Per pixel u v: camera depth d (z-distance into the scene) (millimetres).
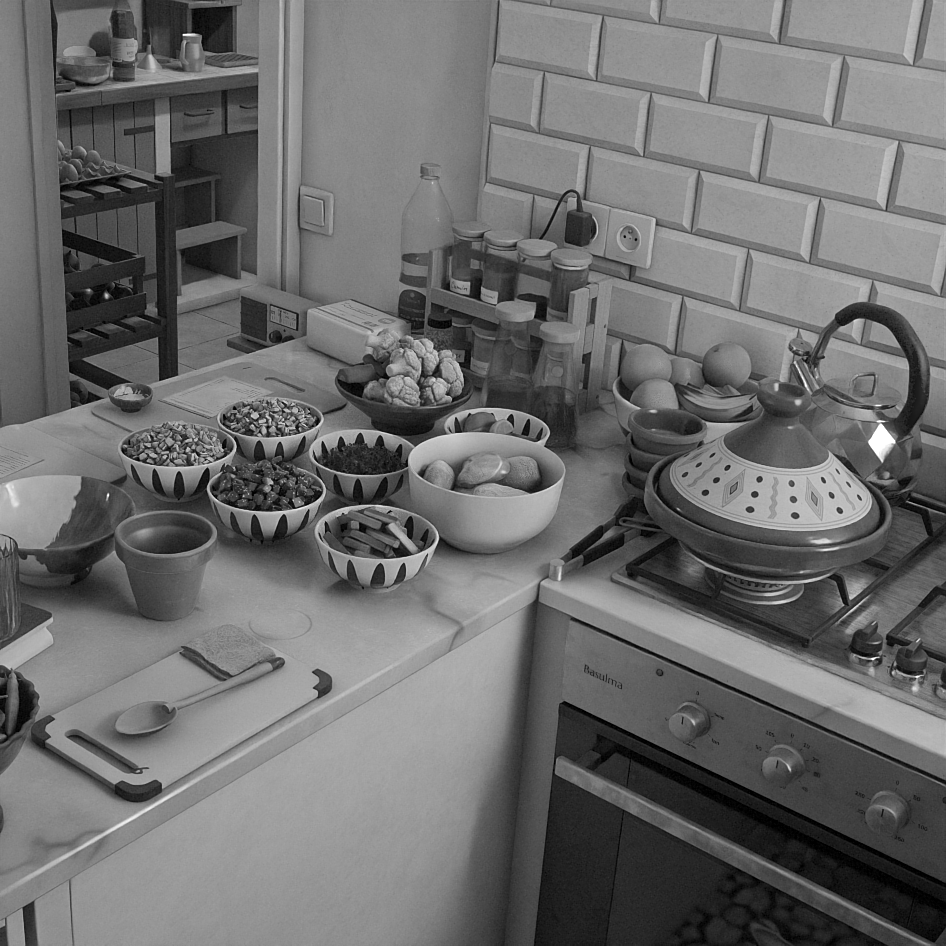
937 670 1672
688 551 1781
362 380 2191
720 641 1709
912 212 2026
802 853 1679
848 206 2083
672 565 1863
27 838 1308
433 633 1681
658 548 1871
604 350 2321
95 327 3914
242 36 5949
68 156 3908
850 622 1760
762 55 2094
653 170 2259
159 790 1377
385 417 2154
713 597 1756
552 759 1916
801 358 2024
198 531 1693
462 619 1714
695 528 1693
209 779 1418
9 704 1284
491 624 1755
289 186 2765
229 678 1542
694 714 1697
